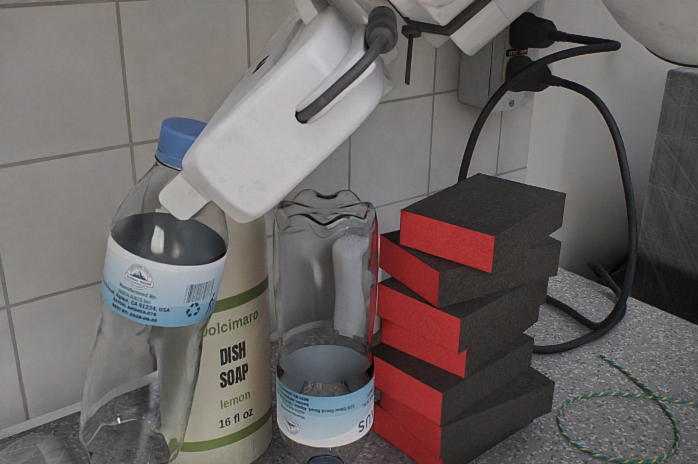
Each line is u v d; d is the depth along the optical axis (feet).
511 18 1.061
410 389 1.639
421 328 1.611
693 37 0.803
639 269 2.681
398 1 1.021
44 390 1.845
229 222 1.493
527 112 2.656
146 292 1.223
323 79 0.865
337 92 0.835
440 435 1.604
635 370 2.112
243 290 1.559
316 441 1.472
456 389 1.601
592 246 3.269
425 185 2.451
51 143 1.670
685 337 2.283
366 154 2.252
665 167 2.514
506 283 1.640
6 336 1.743
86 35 1.644
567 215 3.075
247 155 0.883
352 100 0.878
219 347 1.565
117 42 1.690
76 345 1.860
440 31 1.003
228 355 1.585
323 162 2.160
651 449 1.796
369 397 1.496
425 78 2.304
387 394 1.701
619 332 2.306
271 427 1.785
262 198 0.904
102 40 1.668
